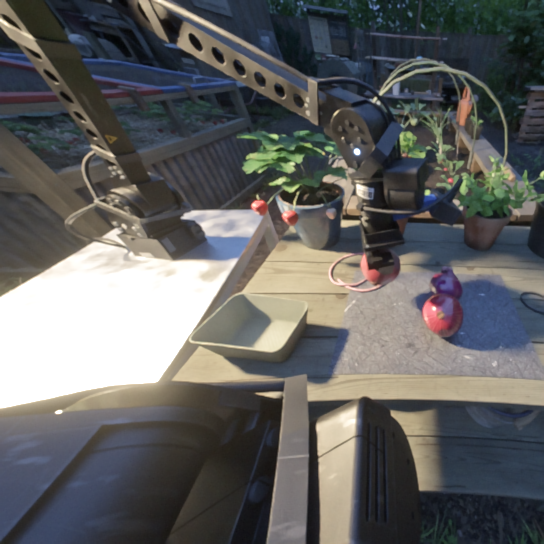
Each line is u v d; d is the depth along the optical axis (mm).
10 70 1701
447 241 728
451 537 842
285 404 147
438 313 440
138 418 116
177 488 118
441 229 779
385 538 115
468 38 7152
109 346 504
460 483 709
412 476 160
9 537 96
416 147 1624
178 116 1807
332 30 6879
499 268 643
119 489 106
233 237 771
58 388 455
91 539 100
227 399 137
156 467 114
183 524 131
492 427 773
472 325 499
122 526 104
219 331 440
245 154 2484
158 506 112
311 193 612
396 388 401
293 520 108
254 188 2573
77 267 656
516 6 7711
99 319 547
